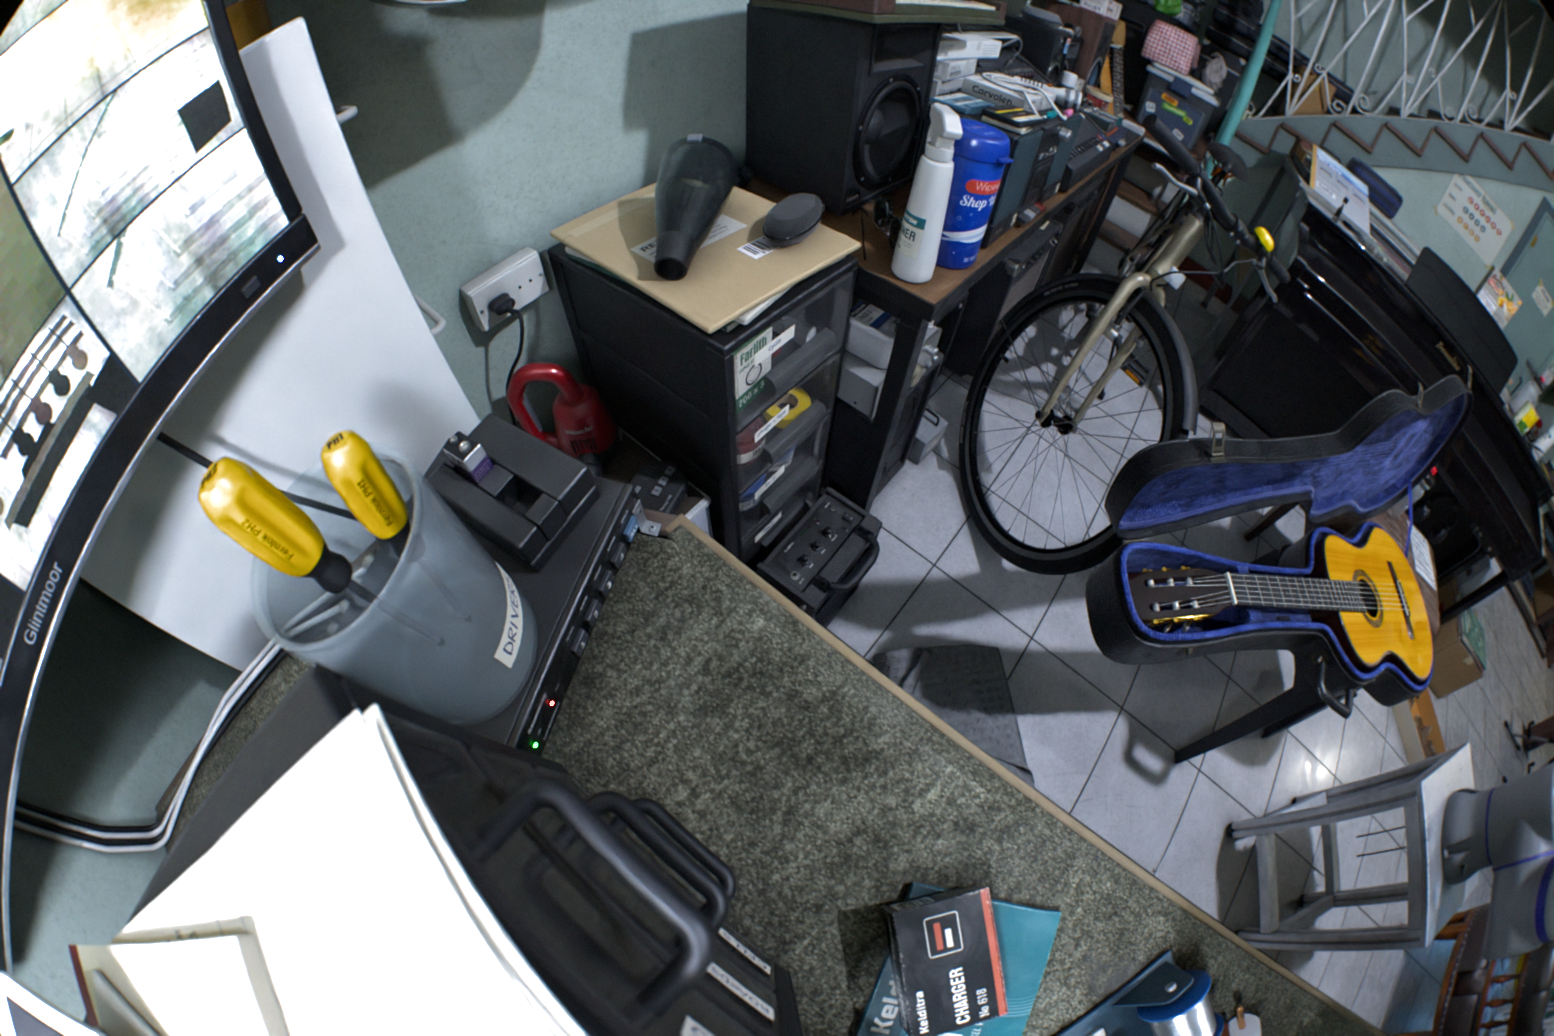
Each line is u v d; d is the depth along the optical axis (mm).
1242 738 1069
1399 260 871
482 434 343
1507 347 514
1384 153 934
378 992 71
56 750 137
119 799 193
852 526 998
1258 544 1381
